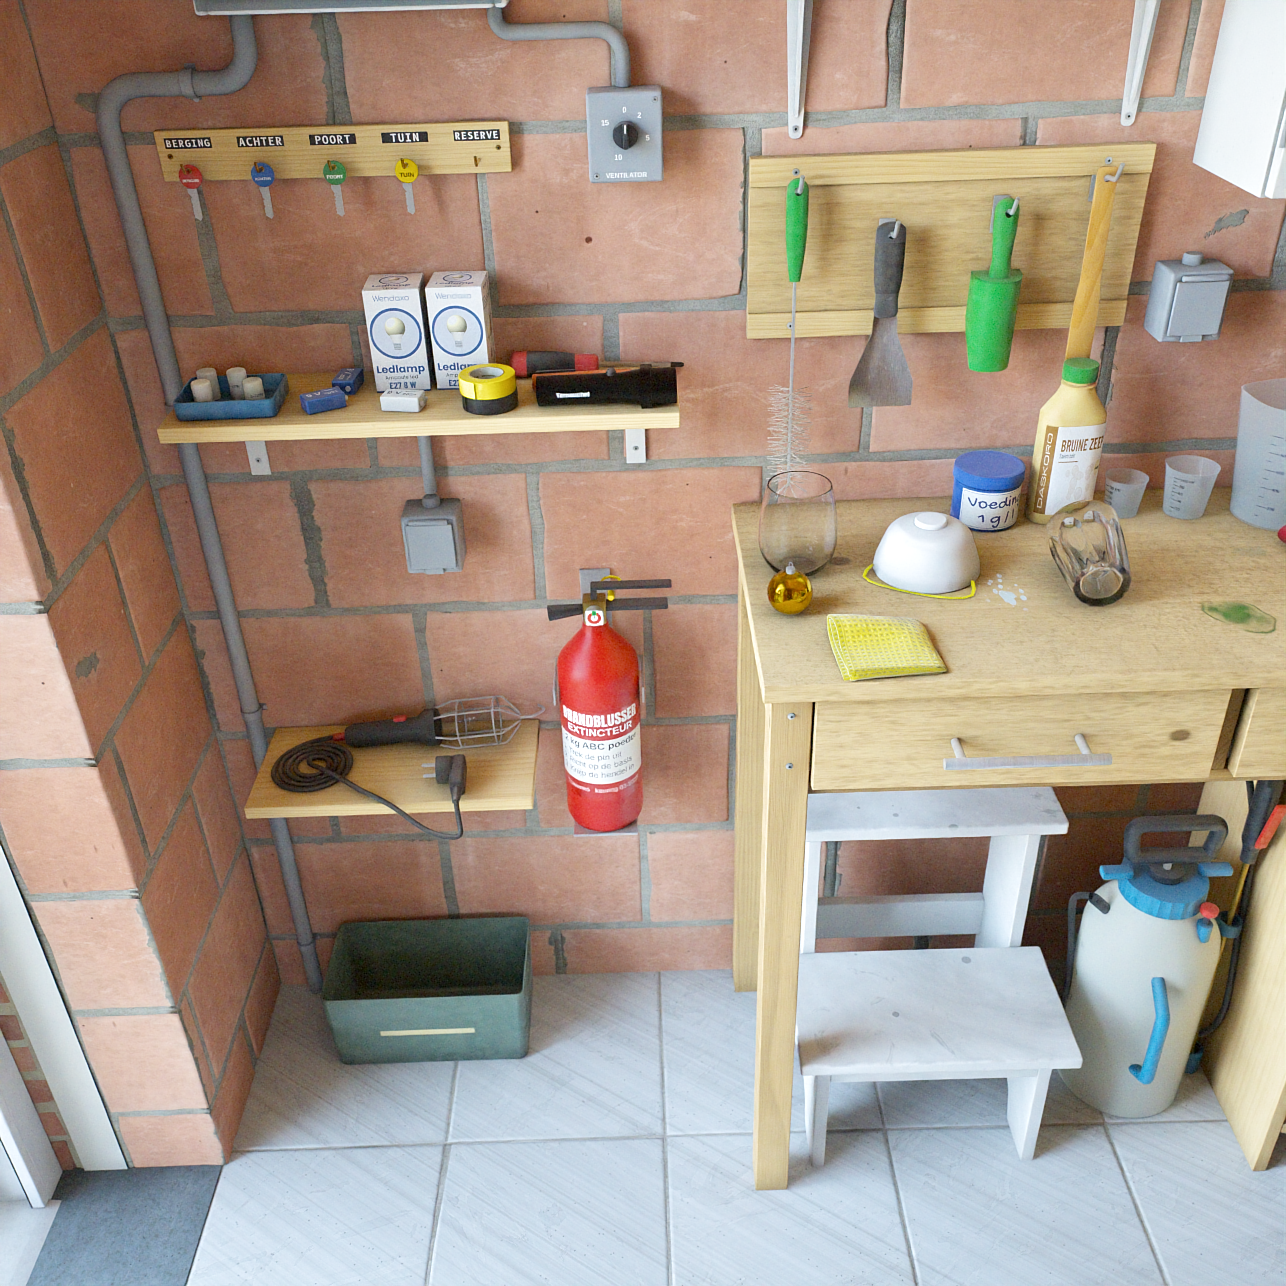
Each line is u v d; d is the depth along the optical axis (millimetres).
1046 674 1242
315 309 1455
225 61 1313
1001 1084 1843
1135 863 1631
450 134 1342
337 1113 1833
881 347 1437
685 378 1506
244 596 1657
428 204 1394
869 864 1930
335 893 1942
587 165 1373
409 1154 1771
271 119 1343
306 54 1311
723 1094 1841
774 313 1444
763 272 1422
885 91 1339
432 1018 1843
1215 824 1595
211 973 1726
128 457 1503
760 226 1395
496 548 1624
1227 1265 1605
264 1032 1950
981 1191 1699
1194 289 1398
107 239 1407
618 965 2038
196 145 1344
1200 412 1540
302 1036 1955
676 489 1584
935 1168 1730
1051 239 1409
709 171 1379
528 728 1748
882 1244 1638
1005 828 1611
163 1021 1609
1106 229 1380
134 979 1569
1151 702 1271
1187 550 1450
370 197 1389
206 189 1382
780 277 1426
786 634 1319
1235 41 1280
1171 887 1630
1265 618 1319
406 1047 1880
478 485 1575
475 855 1906
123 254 1416
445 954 1987
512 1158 1761
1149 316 1458
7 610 1285
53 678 1326
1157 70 1334
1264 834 1582
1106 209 1369
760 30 1306
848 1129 1786
